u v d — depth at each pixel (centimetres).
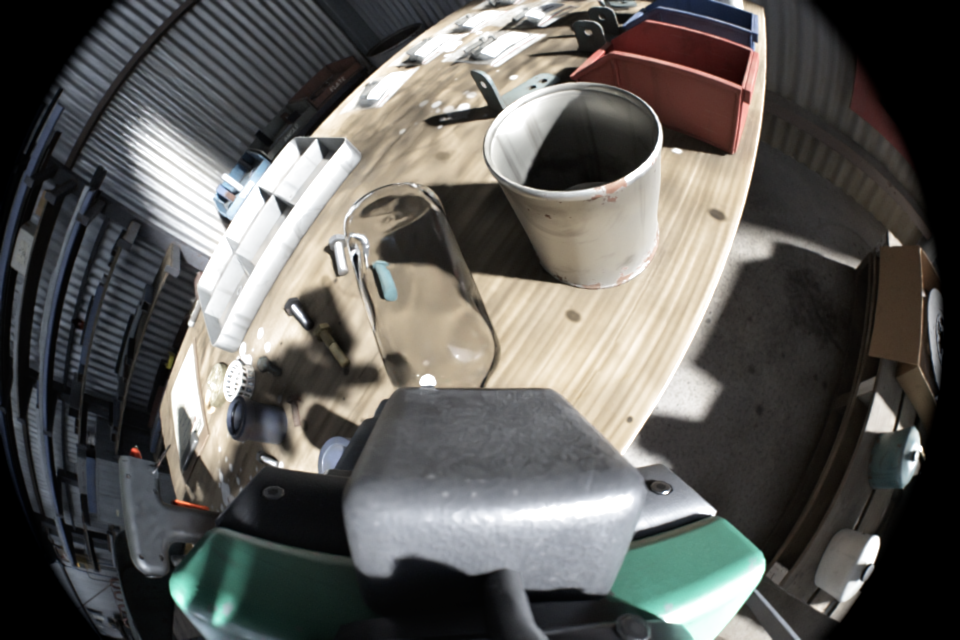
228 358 41.2
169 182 147.8
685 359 88.1
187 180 158.5
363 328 30.0
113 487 126.9
